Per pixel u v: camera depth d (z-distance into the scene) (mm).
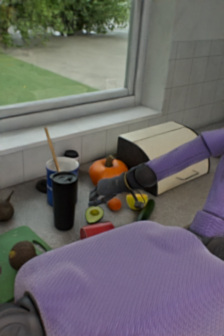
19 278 732
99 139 1684
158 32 1809
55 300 625
